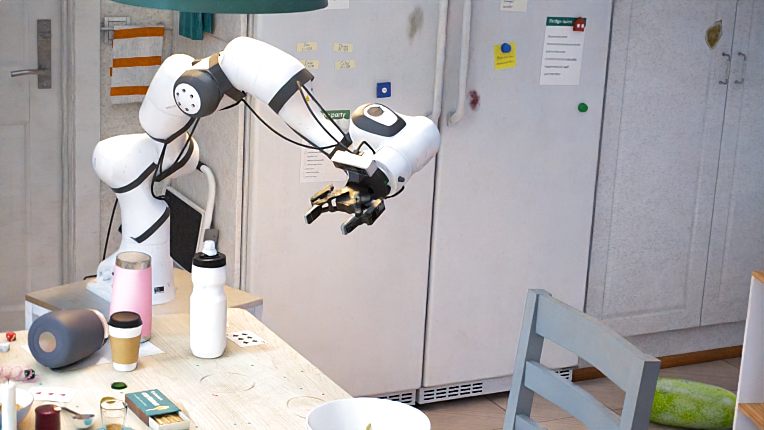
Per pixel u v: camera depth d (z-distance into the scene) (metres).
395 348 4.437
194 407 2.647
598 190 4.712
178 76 3.065
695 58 4.757
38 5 4.396
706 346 5.181
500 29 4.317
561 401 2.670
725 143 4.911
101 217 4.584
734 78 4.856
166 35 4.529
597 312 4.842
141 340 2.949
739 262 5.082
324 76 4.088
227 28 4.109
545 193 4.549
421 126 2.849
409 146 2.812
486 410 4.639
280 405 2.677
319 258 4.232
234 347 2.963
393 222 4.318
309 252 4.212
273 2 1.988
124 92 4.448
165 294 3.325
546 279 4.638
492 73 4.344
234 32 4.063
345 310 4.319
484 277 4.523
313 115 2.845
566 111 4.505
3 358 2.835
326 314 4.292
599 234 4.761
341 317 4.319
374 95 4.178
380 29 4.132
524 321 2.767
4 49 4.386
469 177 4.402
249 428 2.567
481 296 4.537
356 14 4.085
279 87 2.910
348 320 4.333
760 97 4.931
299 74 2.923
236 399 2.694
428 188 4.344
